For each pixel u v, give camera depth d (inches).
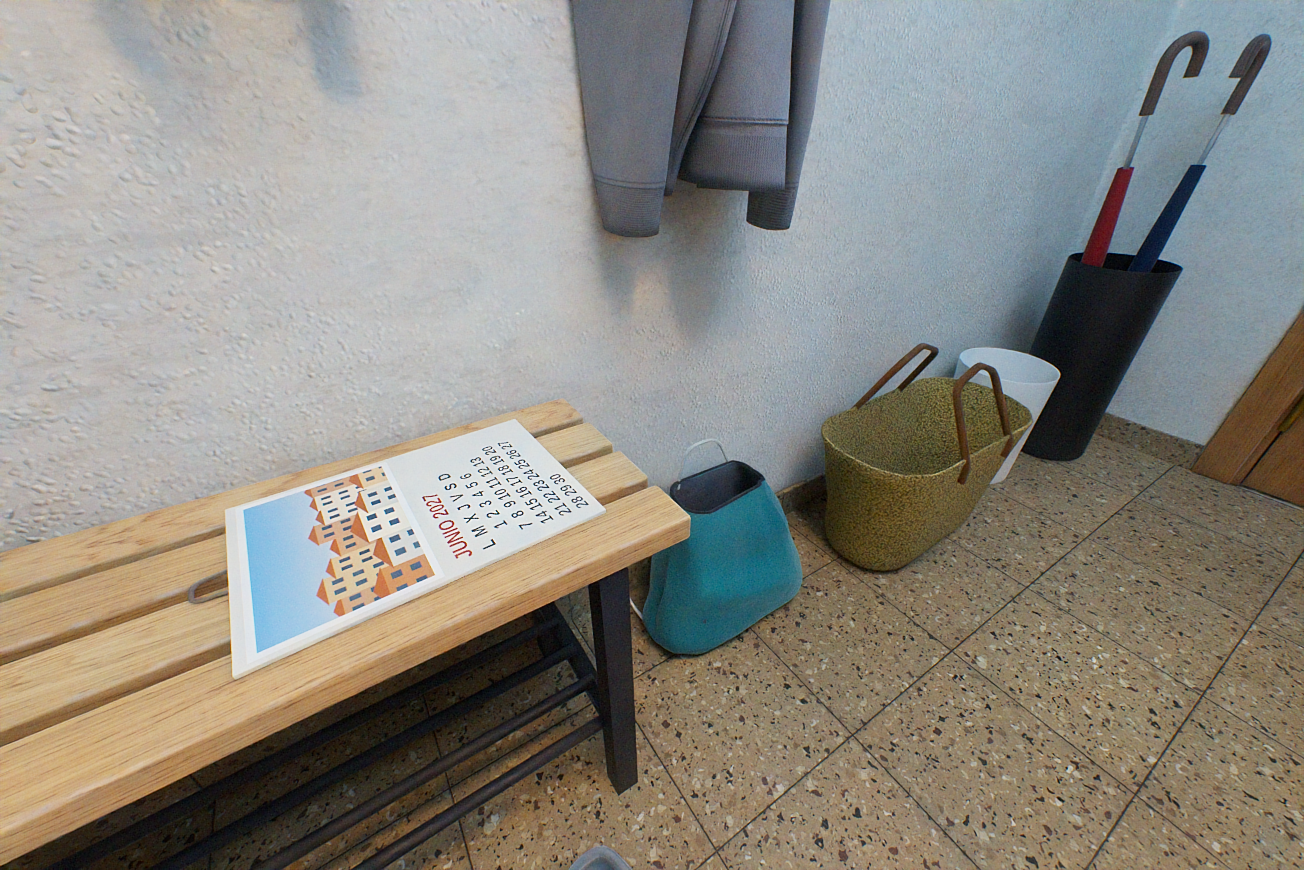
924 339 46.28
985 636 35.24
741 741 29.27
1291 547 43.01
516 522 18.61
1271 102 41.89
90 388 17.50
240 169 17.07
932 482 32.85
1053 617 36.64
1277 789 27.80
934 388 44.81
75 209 15.61
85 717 12.89
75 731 12.62
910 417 45.29
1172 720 30.68
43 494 18.10
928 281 42.48
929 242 40.13
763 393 37.13
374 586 16.06
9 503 17.75
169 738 12.43
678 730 29.77
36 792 11.54
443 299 22.32
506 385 25.78
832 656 33.87
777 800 26.79
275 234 18.26
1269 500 48.13
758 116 20.20
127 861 24.87
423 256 21.14
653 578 33.08
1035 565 40.82
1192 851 25.42
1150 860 25.06
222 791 22.10
